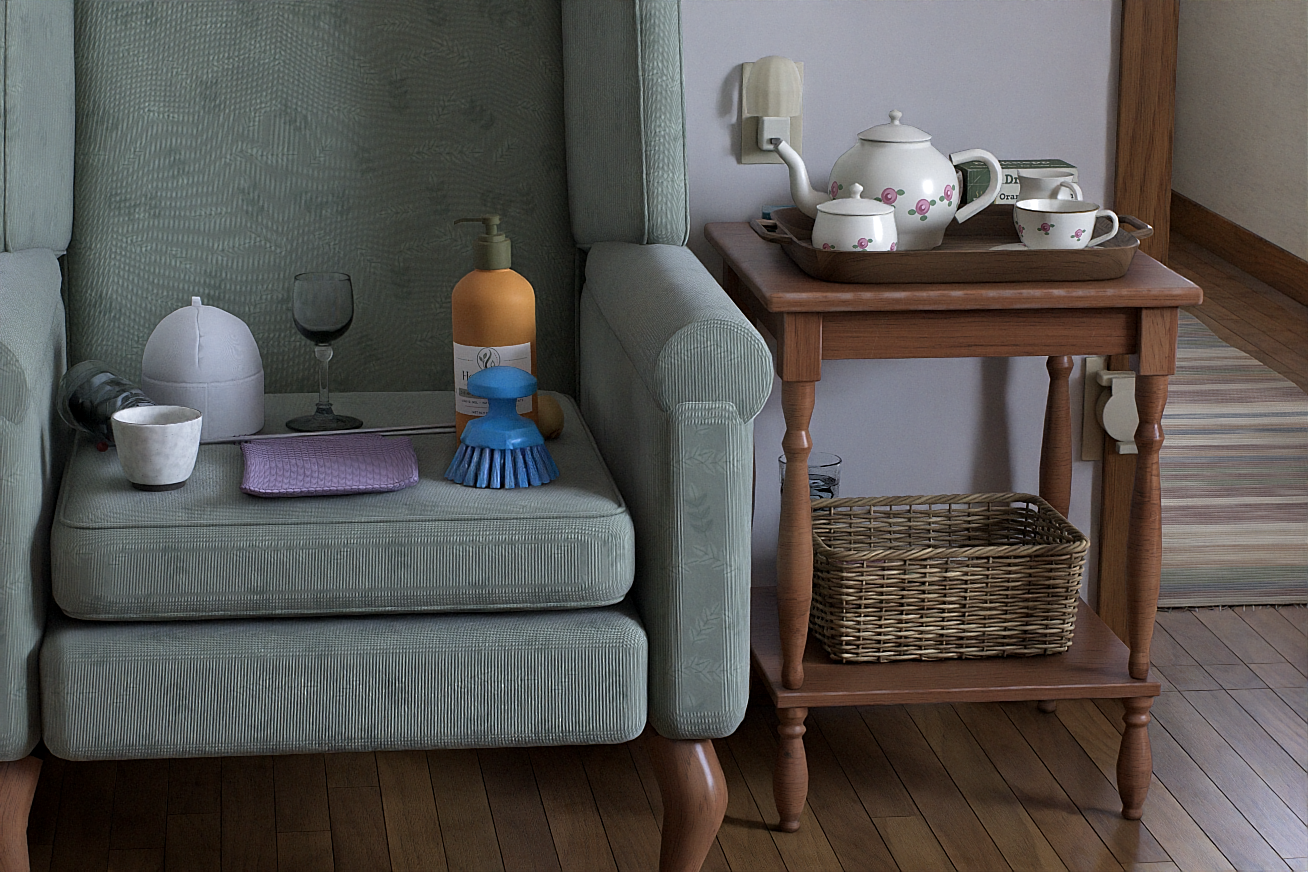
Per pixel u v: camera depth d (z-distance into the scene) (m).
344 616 2.986
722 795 3.054
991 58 3.675
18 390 2.867
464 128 3.482
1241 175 6.738
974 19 3.662
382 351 3.490
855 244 3.280
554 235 3.510
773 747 3.657
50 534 3.104
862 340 3.276
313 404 3.342
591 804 3.465
